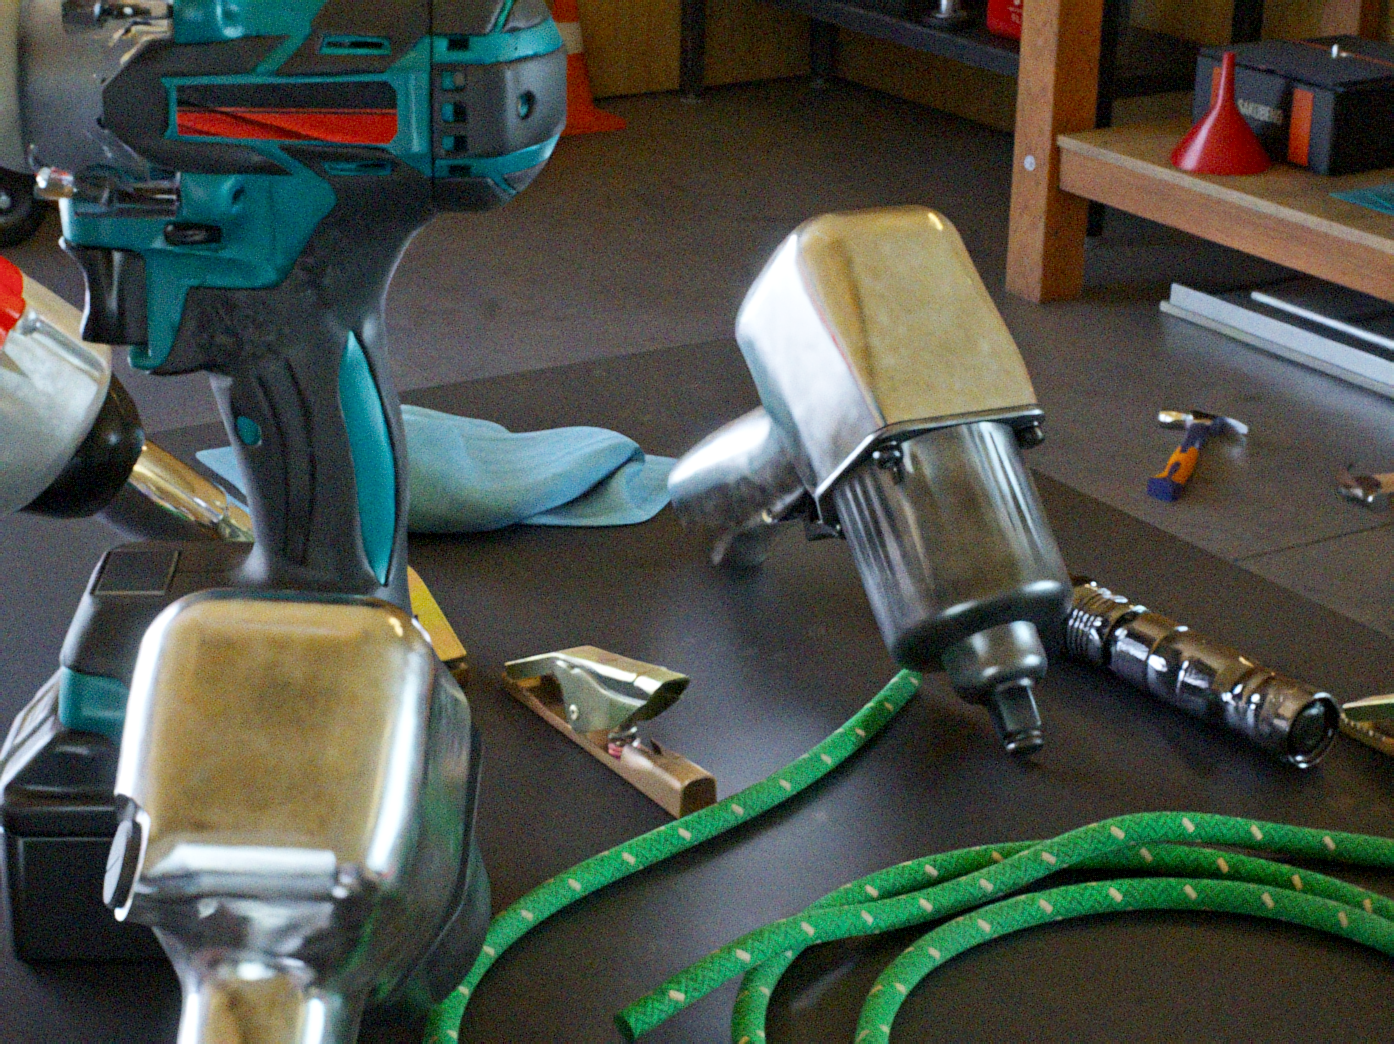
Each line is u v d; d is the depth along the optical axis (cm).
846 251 90.2
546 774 87.0
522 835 83.2
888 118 585.9
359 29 68.1
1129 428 401.5
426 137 68.5
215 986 58.8
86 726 73.5
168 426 393.6
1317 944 78.1
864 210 91.9
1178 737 90.5
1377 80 427.9
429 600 94.4
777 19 612.1
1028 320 450.7
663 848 81.4
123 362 420.5
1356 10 477.5
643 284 465.6
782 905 79.5
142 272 71.8
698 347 128.8
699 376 124.8
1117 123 543.3
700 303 455.9
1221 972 76.5
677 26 599.1
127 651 73.2
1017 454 89.8
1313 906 78.5
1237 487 379.3
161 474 96.7
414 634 59.9
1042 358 431.9
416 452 105.3
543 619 98.6
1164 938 78.2
